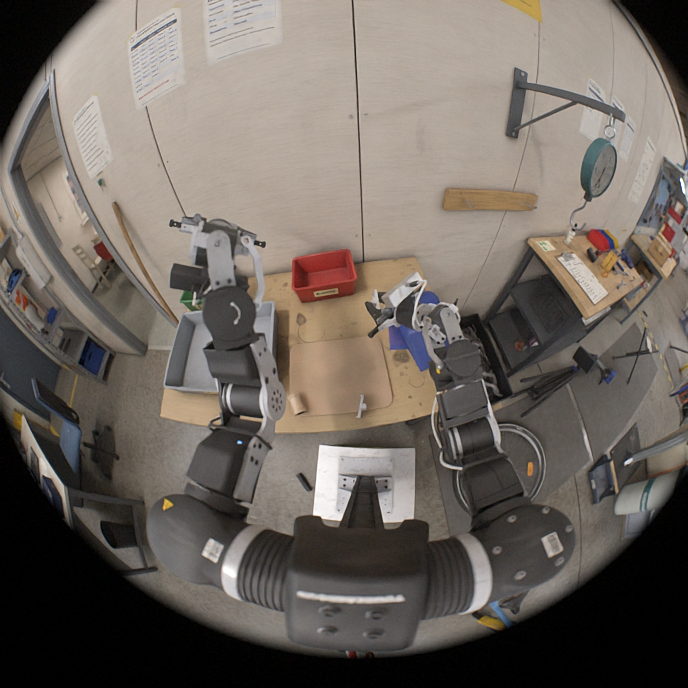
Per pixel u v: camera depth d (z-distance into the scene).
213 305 0.202
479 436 0.238
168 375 0.470
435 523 0.620
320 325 0.677
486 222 0.807
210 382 0.527
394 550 0.077
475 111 0.477
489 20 0.232
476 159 0.602
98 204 0.414
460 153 0.586
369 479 0.547
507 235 0.875
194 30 0.183
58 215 0.980
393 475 0.577
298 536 0.093
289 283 0.806
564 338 0.840
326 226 0.739
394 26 0.291
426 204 0.722
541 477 0.584
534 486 0.563
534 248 0.848
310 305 0.732
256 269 0.249
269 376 0.254
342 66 0.376
